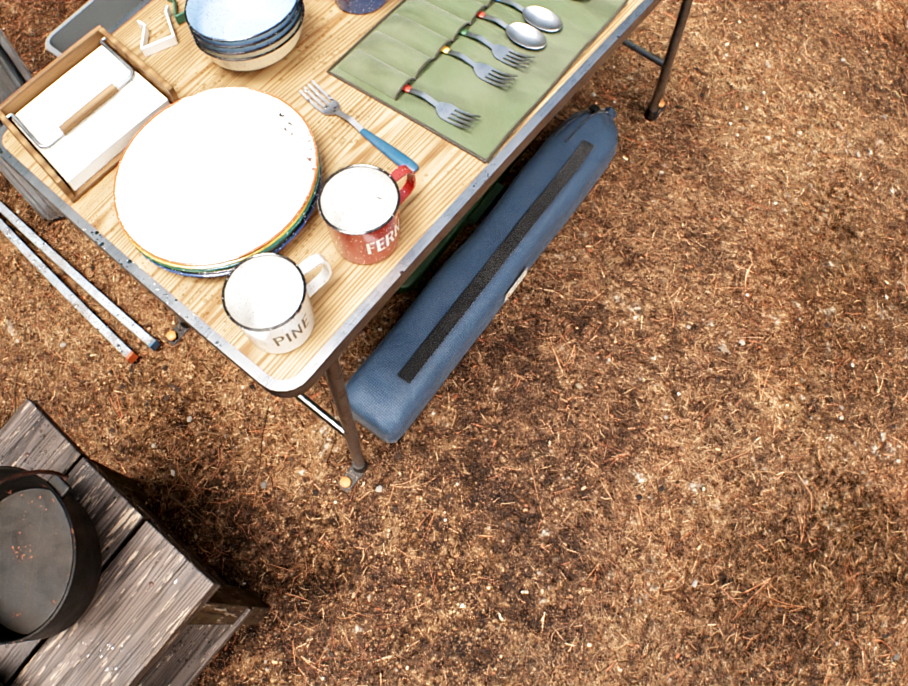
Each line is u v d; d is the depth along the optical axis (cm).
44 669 89.1
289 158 83.4
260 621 135.0
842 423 147.4
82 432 148.1
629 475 144.4
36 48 187.4
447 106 89.9
